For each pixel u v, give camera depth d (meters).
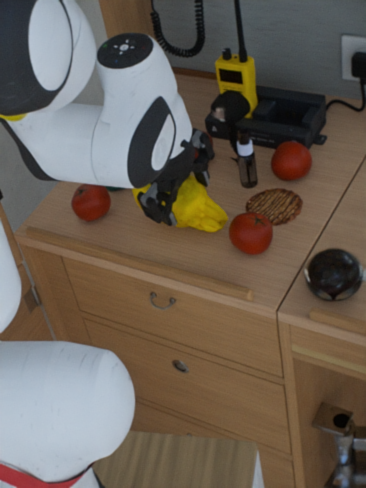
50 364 0.722
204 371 1.400
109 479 1.076
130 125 0.958
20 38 0.569
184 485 1.048
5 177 2.124
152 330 1.397
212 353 1.347
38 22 0.579
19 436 0.717
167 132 0.993
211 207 1.254
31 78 0.584
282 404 1.342
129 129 0.956
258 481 1.092
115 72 0.961
